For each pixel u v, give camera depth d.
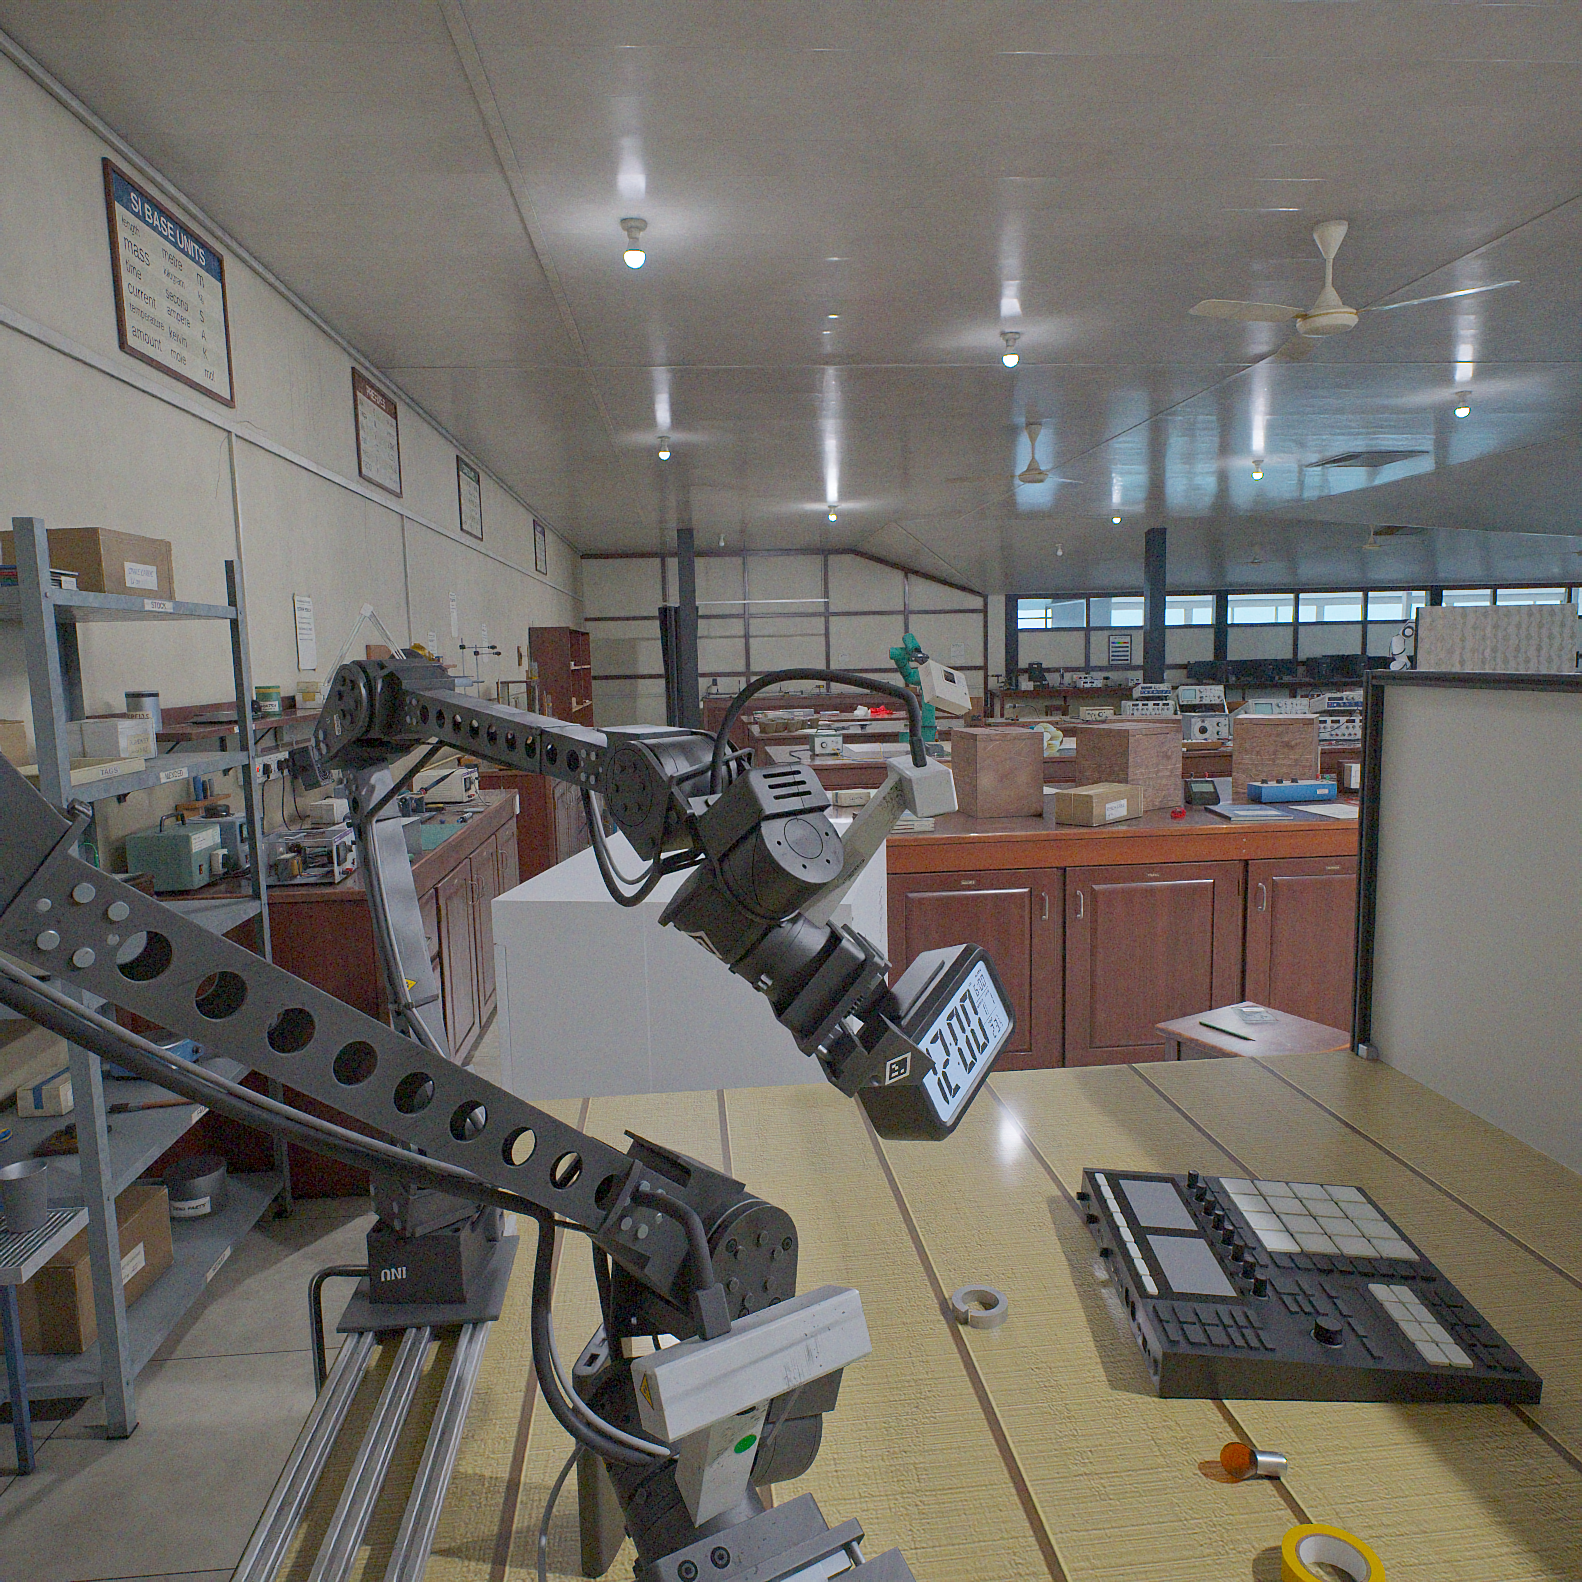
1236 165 3.567
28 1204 1.919
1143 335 5.506
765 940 0.656
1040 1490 0.799
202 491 3.713
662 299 4.766
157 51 2.753
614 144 3.314
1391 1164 1.280
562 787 6.666
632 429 7.478
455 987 3.856
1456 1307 0.966
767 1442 0.517
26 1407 2.080
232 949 0.364
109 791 2.198
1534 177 3.718
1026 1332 0.983
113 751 2.576
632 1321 0.559
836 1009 0.639
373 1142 0.455
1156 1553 0.741
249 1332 2.515
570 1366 0.952
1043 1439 0.850
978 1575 0.727
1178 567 15.746
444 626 7.250
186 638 3.560
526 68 2.875
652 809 0.673
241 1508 1.990
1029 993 3.709
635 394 6.481
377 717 0.940
